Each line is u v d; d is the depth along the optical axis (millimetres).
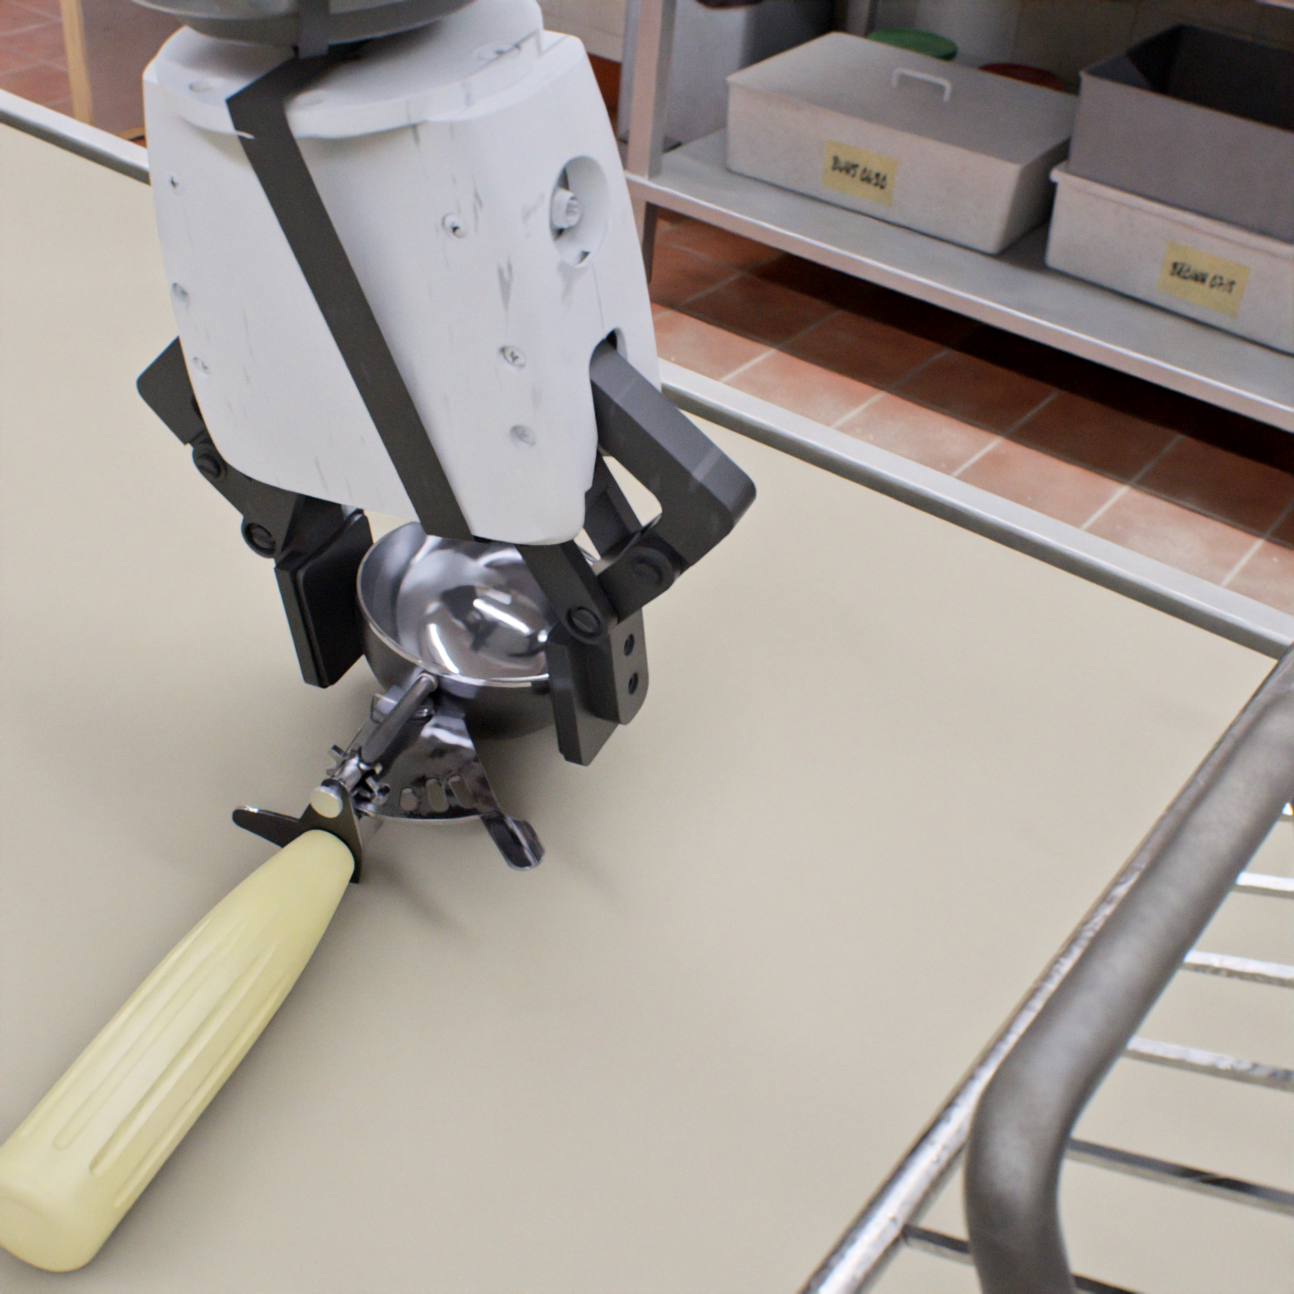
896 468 566
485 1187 333
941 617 504
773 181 2622
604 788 431
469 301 324
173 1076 322
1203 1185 235
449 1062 357
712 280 2857
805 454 579
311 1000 367
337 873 374
